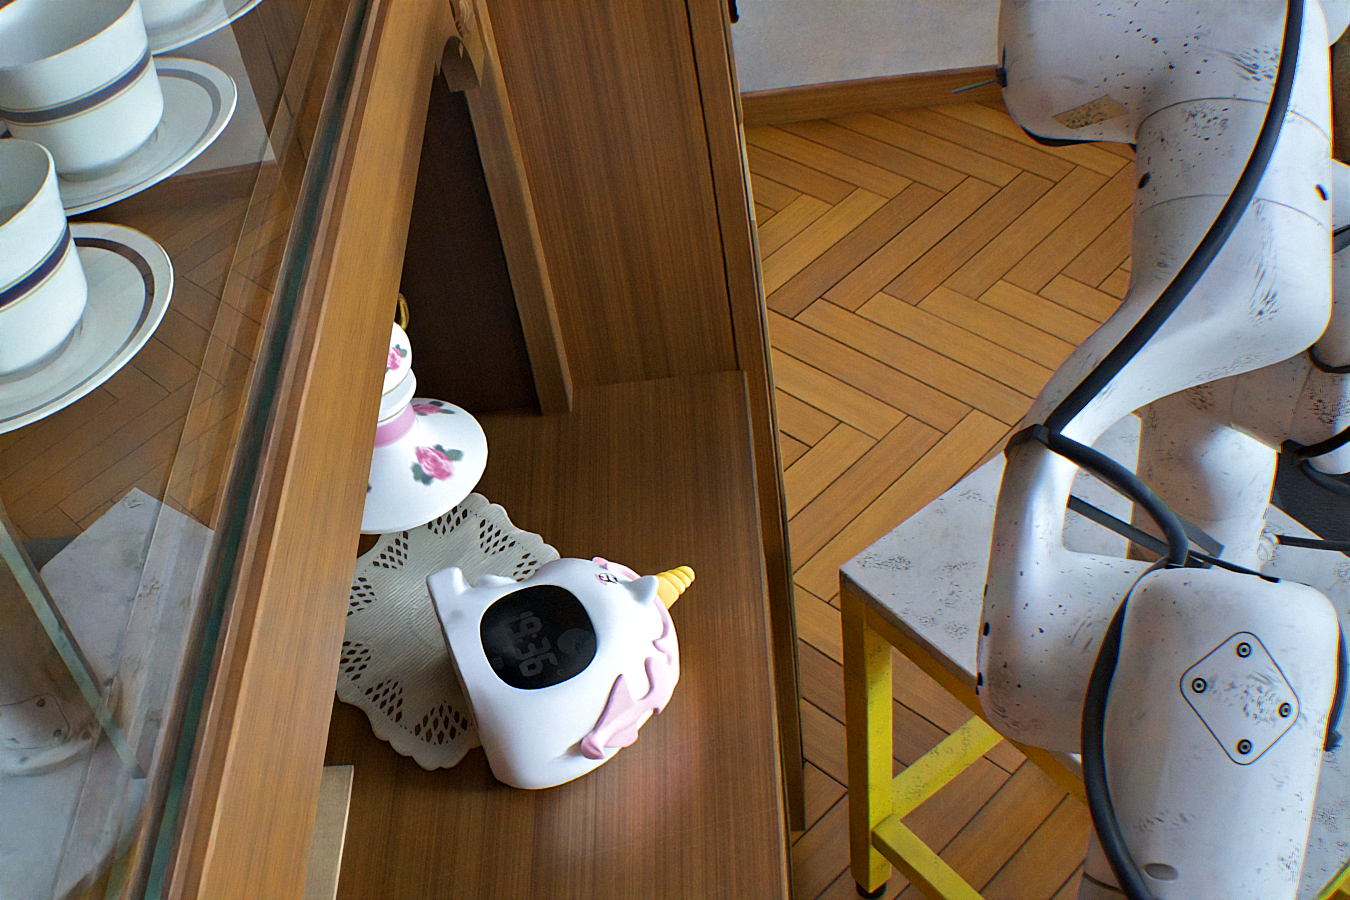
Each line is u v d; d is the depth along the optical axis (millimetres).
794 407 2011
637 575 935
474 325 1106
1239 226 536
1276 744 440
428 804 927
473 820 911
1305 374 817
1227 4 553
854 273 2172
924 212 2234
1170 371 561
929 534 1201
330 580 513
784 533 1359
